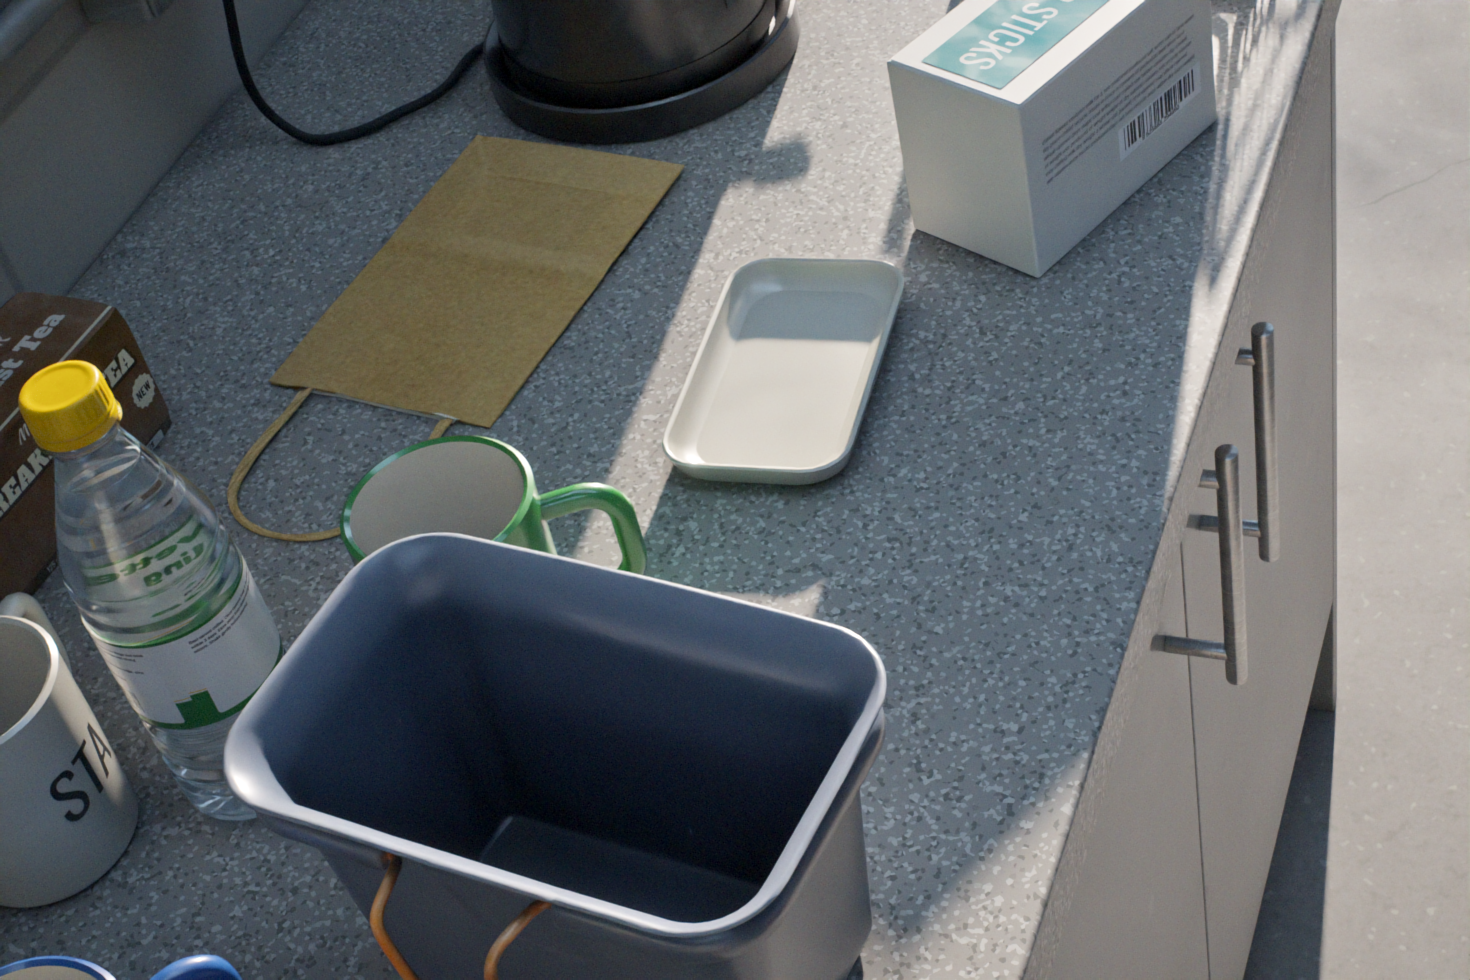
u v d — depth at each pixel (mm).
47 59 1194
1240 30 1210
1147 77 1091
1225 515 1121
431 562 823
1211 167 1129
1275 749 1681
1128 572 943
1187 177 1126
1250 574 1465
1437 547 2138
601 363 1103
